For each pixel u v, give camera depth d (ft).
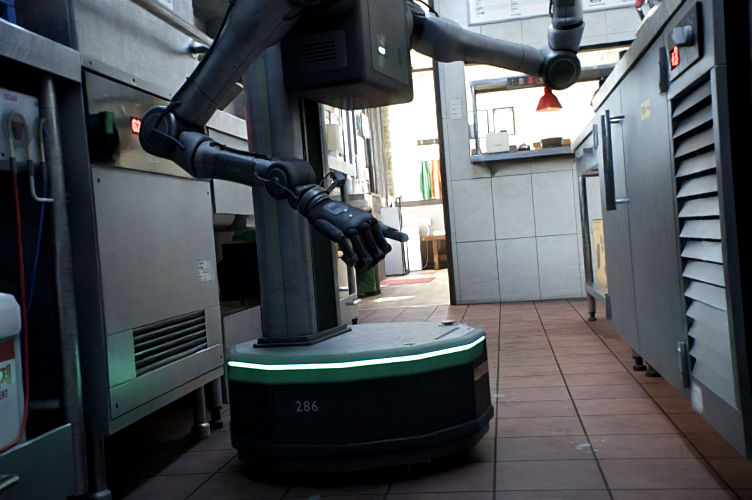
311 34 5.829
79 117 5.412
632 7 17.651
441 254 36.097
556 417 7.123
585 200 13.597
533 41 17.952
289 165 5.293
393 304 19.745
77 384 5.273
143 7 5.944
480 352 6.164
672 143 5.088
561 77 7.340
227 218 9.051
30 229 5.479
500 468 5.756
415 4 7.030
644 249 6.365
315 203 5.236
